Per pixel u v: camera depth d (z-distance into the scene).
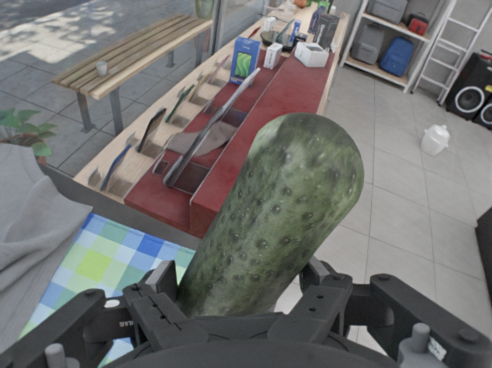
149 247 0.402
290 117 0.121
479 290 1.500
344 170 0.114
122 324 0.109
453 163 2.362
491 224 1.651
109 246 0.391
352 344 0.074
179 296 0.153
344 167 0.114
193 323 0.075
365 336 1.240
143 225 0.428
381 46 3.248
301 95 0.952
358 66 3.156
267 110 0.853
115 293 0.349
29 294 0.319
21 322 0.296
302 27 2.082
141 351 0.074
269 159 0.113
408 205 1.882
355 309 0.113
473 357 0.061
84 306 0.098
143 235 0.413
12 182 0.422
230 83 1.121
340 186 0.115
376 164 2.117
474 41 2.655
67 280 0.345
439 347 0.070
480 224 1.762
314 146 0.110
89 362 0.092
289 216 0.116
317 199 0.113
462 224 1.856
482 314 1.394
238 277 0.131
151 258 0.392
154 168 0.739
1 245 0.326
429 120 2.824
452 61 3.024
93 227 0.405
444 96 3.038
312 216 0.118
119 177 0.834
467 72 2.780
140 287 0.115
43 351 0.070
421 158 2.300
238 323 0.090
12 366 0.063
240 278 0.131
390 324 0.110
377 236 1.655
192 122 0.917
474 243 1.752
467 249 1.704
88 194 0.445
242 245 0.125
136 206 0.680
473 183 2.224
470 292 1.482
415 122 2.716
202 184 0.621
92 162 0.853
